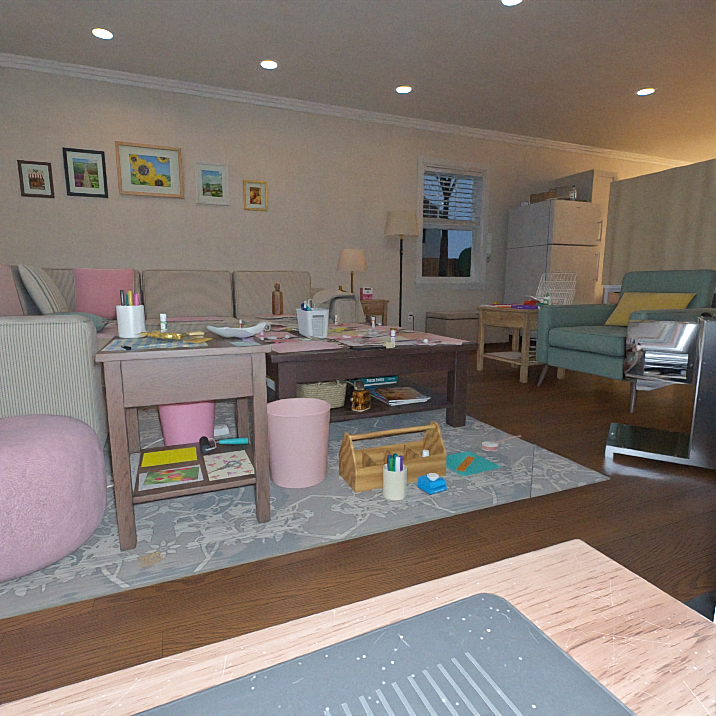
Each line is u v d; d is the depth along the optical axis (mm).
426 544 1294
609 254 3706
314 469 1643
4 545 1040
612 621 258
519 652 189
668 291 3053
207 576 1152
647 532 1357
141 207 4223
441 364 2240
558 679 176
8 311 2733
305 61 3776
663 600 275
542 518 1439
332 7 3041
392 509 1480
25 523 1059
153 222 4280
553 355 3149
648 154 6470
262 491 1375
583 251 5329
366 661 184
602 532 1357
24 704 207
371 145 4987
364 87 4274
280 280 4372
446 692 170
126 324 1465
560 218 5123
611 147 6140
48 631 970
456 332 5073
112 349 1207
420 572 1168
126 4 3009
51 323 1599
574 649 238
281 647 239
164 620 1001
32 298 3100
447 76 4048
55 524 1110
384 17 3155
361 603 272
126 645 932
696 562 1211
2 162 3784
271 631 250
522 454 1960
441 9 3063
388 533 1352
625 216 3560
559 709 164
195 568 1174
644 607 269
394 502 1527
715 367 1711
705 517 1445
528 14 3119
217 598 1072
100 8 3052
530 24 3239
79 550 1251
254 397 1322
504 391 3151
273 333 2706
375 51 3614
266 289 4321
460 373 2283
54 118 3874
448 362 2254
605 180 5557
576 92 4384
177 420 1775
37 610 1030
